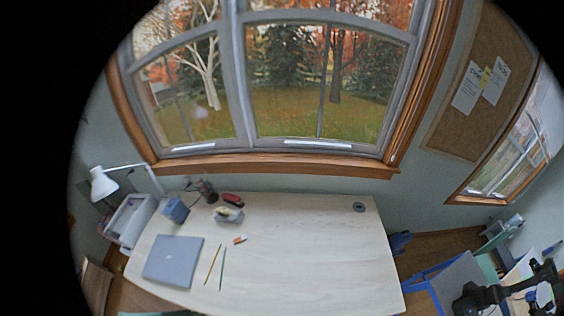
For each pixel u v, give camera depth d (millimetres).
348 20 229
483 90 282
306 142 573
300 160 567
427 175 703
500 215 1344
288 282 429
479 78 252
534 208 759
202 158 524
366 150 637
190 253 397
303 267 472
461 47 196
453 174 696
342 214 660
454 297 430
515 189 931
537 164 579
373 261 515
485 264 779
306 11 202
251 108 446
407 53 297
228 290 368
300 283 432
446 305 409
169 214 406
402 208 965
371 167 600
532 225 774
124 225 345
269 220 587
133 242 352
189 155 530
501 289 278
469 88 297
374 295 424
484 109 344
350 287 440
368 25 238
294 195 706
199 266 393
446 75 295
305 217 623
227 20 167
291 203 668
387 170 615
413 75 347
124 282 487
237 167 577
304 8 193
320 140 589
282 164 560
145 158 412
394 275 479
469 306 351
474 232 1601
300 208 654
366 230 613
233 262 438
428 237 1472
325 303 396
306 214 635
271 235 541
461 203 955
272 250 499
